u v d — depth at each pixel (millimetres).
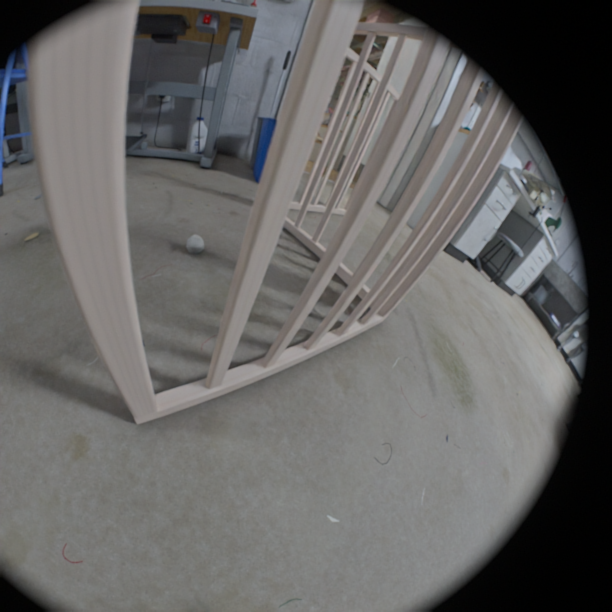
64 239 60
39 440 176
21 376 212
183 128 1159
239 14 399
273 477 217
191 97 909
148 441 215
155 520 164
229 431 244
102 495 165
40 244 375
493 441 290
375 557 157
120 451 200
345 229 141
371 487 220
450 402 342
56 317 281
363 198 122
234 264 458
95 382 241
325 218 516
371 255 199
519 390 443
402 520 189
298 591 132
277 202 97
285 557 158
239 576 140
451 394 357
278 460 232
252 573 143
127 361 128
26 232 392
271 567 149
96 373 248
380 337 417
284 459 234
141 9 353
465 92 70
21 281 303
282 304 410
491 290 1211
